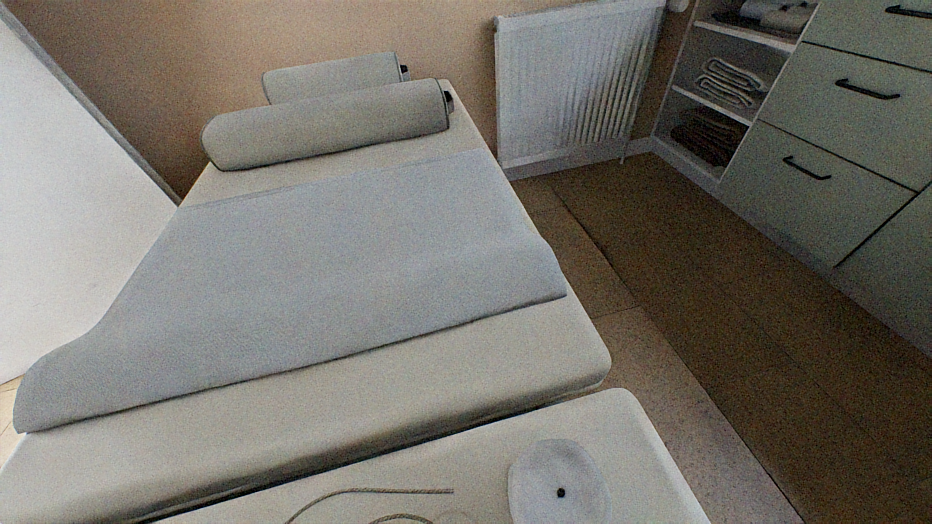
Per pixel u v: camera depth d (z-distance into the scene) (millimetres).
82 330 1160
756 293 1111
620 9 1184
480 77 1323
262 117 716
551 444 251
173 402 376
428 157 725
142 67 1054
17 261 964
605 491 229
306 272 497
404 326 398
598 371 371
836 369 917
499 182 623
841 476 752
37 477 332
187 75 1096
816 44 966
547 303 426
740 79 1274
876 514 703
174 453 337
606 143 1585
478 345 393
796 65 1016
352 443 343
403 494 295
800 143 1054
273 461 332
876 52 843
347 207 610
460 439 326
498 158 1532
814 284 1116
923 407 834
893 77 824
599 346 381
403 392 361
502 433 324
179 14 989
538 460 246
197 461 330
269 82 862
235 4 1003
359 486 303
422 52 1212
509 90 1300
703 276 1179
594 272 1236
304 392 370
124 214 1048
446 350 392
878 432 805
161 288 499
